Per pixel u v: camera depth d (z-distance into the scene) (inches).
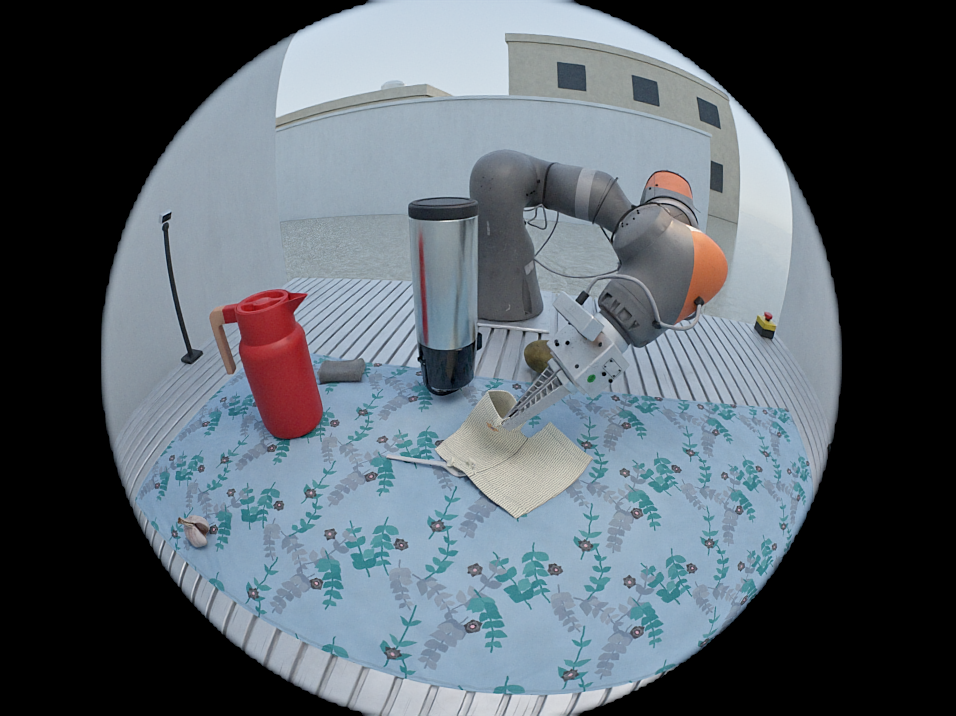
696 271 16.04
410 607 14.57
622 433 25.05
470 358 26.27
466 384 27.30
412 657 12.09
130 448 19.96
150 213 33.06
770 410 25.85
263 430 24.78
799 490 16.80
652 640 11.58
